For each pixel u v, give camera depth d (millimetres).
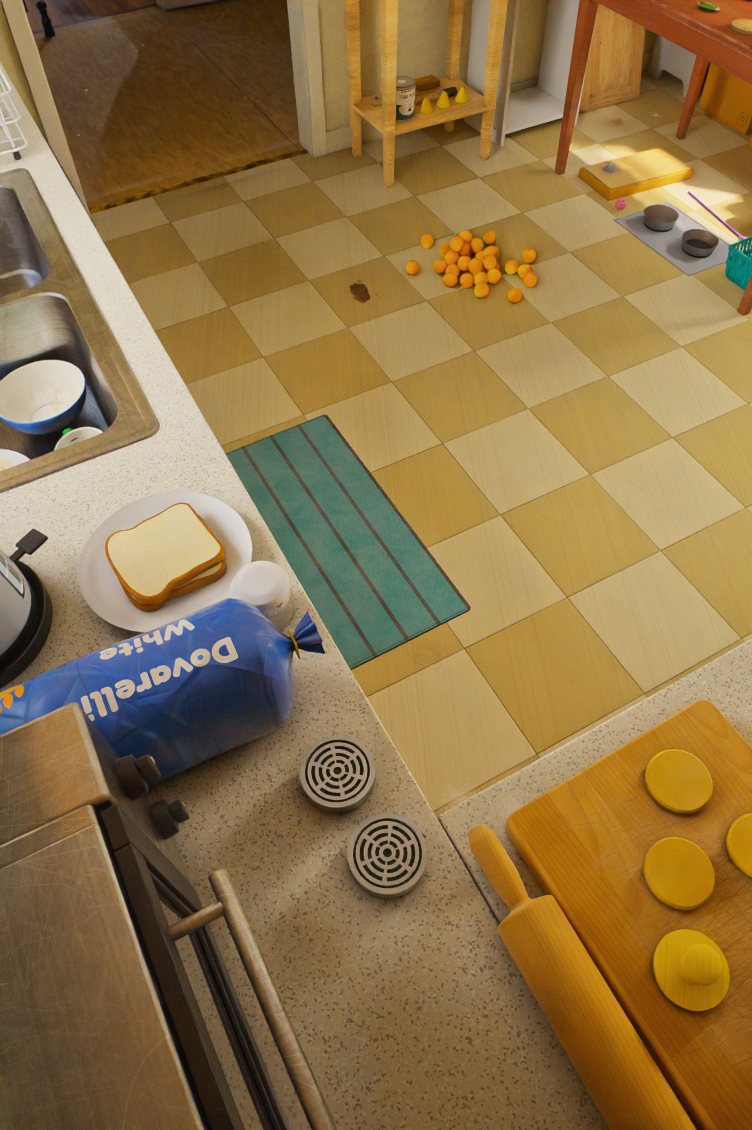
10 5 2347
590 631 1891
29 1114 381
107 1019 406
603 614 1919
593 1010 584
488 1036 622
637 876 673
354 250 2832
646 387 2393
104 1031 403
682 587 1962
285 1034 416
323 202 3026
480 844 674
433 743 1729
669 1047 596
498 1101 596
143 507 929
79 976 418
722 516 2095
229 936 668
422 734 1741
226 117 3461
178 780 750
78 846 460
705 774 716
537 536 2061
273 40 3965
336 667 820
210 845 713
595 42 3289
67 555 908
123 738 661
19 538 923
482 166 3180
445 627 1901
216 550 870
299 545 2044
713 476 2180
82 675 678
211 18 4158
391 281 2719
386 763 758
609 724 779
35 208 1348
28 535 874
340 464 2209
